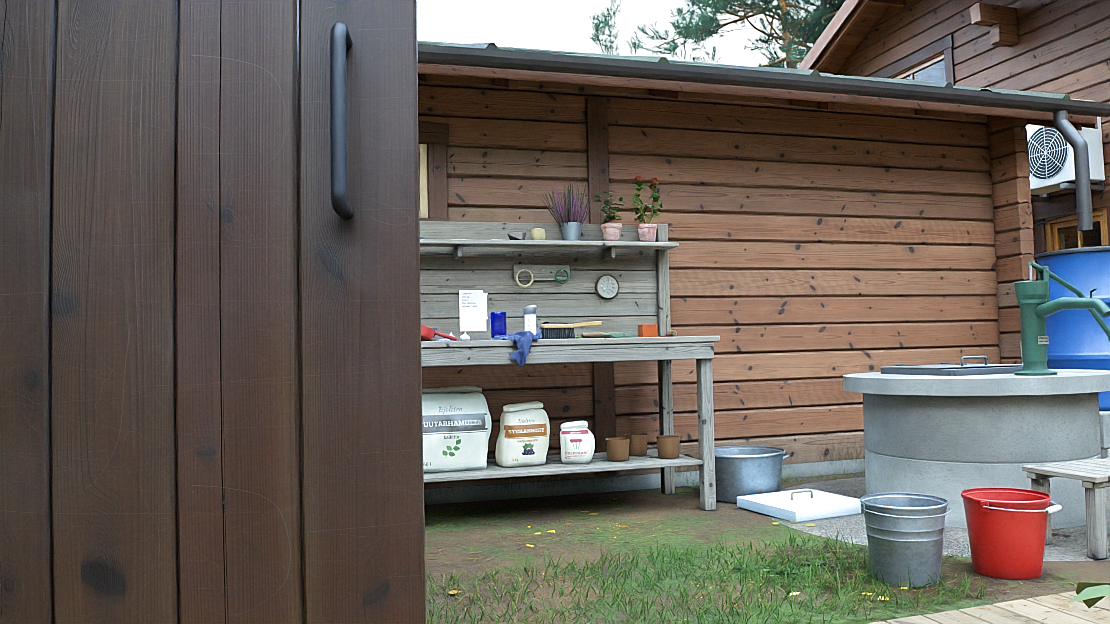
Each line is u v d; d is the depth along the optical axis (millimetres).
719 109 4931
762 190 4981
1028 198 5266
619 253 4512
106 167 752
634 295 4524
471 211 4494
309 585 753
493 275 4318
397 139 780
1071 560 2877
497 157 4548
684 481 4750
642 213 4430
